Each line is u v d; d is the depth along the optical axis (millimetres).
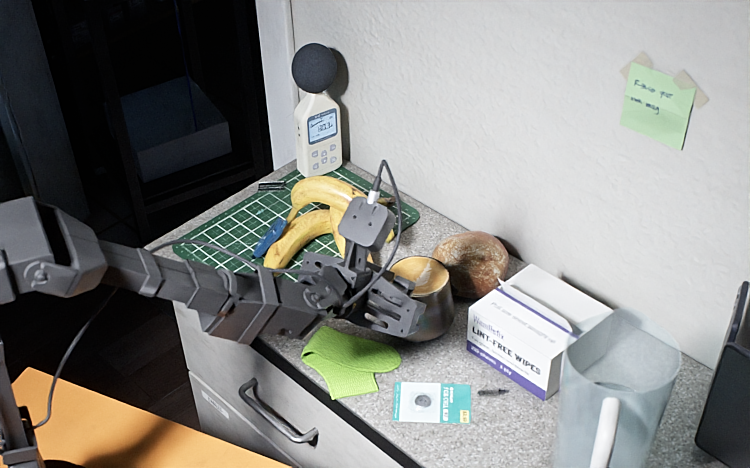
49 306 2780
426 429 1191
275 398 1444
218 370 1563
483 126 1302
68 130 3036
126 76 3581
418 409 1212
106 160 2875
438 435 1182
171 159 2738
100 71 2407
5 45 2569
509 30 1182
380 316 1115
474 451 1161
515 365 1207
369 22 1370
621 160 1153
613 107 1122
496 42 1208
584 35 1102
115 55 3623
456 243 1321
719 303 1150
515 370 1212
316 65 1400
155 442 1265
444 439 1177
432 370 1253
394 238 1434
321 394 1263
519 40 1178
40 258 846
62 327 2716
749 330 1137
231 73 3516
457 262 1311
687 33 1003
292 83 1569
